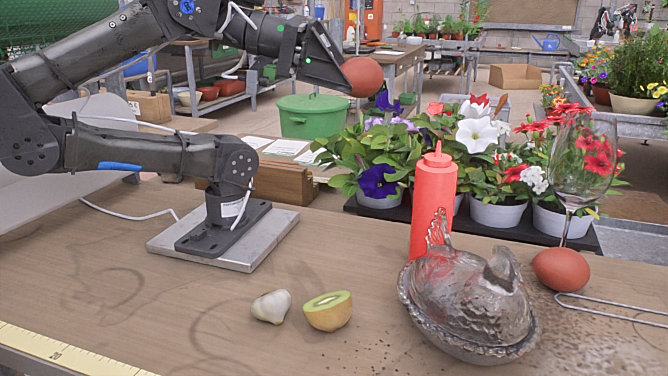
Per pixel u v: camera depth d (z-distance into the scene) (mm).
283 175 949
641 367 479
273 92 6215
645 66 2353
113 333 522
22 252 684
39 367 484
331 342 514
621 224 1190
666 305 578
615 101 2506
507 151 923
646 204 1863
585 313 564
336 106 2930
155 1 547
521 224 824
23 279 618
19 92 496
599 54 3619
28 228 755
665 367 479
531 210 879
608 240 1142
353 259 678
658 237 1158
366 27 9210
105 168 584
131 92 1450
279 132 4393
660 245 1120
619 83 2509
